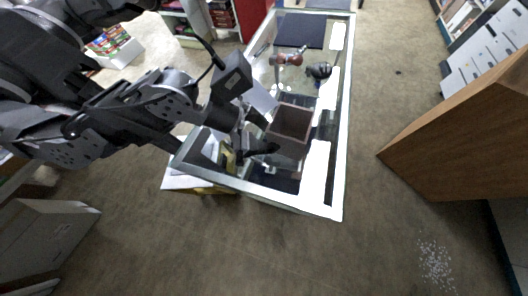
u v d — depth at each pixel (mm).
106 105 180
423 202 1148
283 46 564
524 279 825
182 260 1048
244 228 1124
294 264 1006
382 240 1045
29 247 912
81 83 384
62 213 1011
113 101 183
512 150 648
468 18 1905
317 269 987
